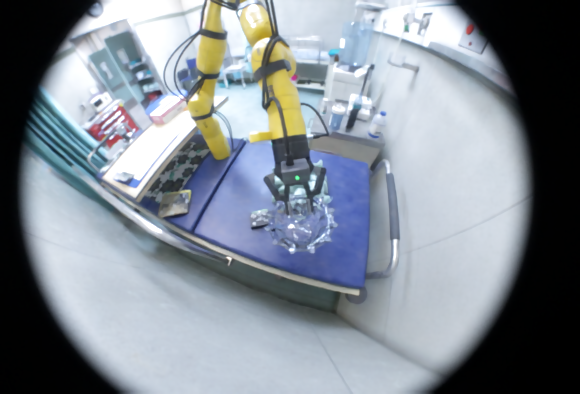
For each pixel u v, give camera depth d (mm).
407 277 388
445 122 337
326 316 715
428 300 266
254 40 246
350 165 674
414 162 509
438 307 225
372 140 704
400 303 367
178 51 2553
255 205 594
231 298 542
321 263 458
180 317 227
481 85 183
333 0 1584
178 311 247
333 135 772
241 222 557
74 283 115
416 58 475
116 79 2898
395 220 399
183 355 130
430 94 407
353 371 181
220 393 90
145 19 1557
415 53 476
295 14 1958
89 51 2327
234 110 2589
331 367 194
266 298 814
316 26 2050
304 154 278
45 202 218
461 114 267
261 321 392
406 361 204
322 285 486
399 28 530
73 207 389
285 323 437
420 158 471
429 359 167
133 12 1304
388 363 205
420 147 476
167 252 895
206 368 124
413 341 241
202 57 365
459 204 263
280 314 542
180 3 1941
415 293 324
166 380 79
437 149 376
